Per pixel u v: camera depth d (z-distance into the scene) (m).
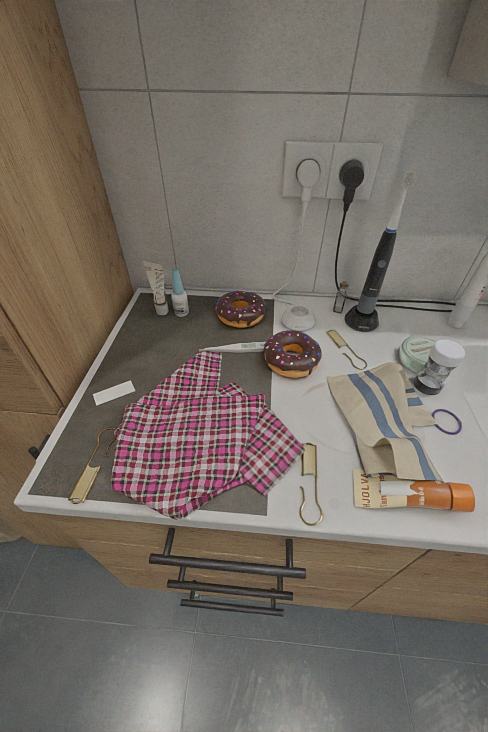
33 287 0.431
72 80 0.484
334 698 0.883
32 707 0.869
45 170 0.439
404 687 0.900
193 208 0.611
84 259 0.546
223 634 0.977
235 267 0.689
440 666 0.929
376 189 0.562
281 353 0.529
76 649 0.952
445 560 0.443
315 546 0.448
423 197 0.565
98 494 0.401
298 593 0.664
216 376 0.540
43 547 1.141
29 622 0.995
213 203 0.601
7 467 0.654
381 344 0.602
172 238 0.656
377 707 0.872
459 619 0.711
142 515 0.387
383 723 0.851
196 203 0.604
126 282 0.714
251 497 0.399
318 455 0.441
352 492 0.405
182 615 1.009
